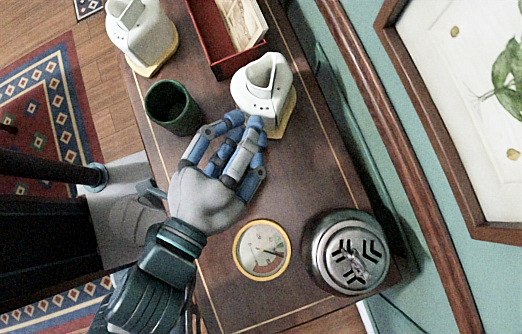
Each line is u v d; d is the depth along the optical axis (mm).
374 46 324
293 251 475
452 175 238
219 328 468
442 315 405
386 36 256
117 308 287
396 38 255
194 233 341
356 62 357
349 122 487
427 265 404
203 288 478
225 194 340
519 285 219
